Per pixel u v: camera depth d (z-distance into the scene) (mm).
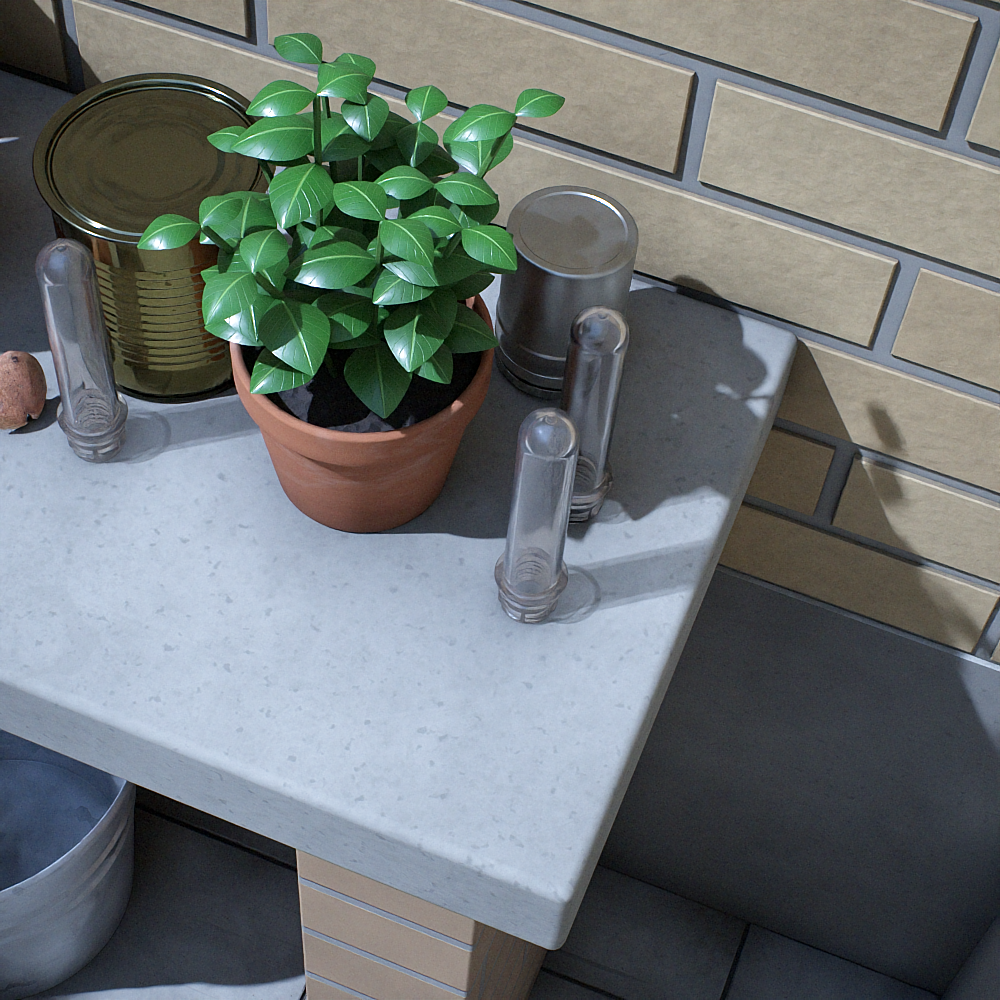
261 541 872
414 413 818
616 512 893
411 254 698
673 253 961
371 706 825
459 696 831
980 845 1283
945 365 949
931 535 1052
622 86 889
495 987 1152
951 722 1184
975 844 1284
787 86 855
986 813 1249
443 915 943
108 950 1459
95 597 849
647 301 971
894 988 1478
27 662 828
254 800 820
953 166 850
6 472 886
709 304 974
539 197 888
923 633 1126
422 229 704
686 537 887
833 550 1097
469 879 797
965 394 961
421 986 1031
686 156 911
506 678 837
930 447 999
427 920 956
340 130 745
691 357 951
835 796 1306
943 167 852
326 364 811
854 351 970
